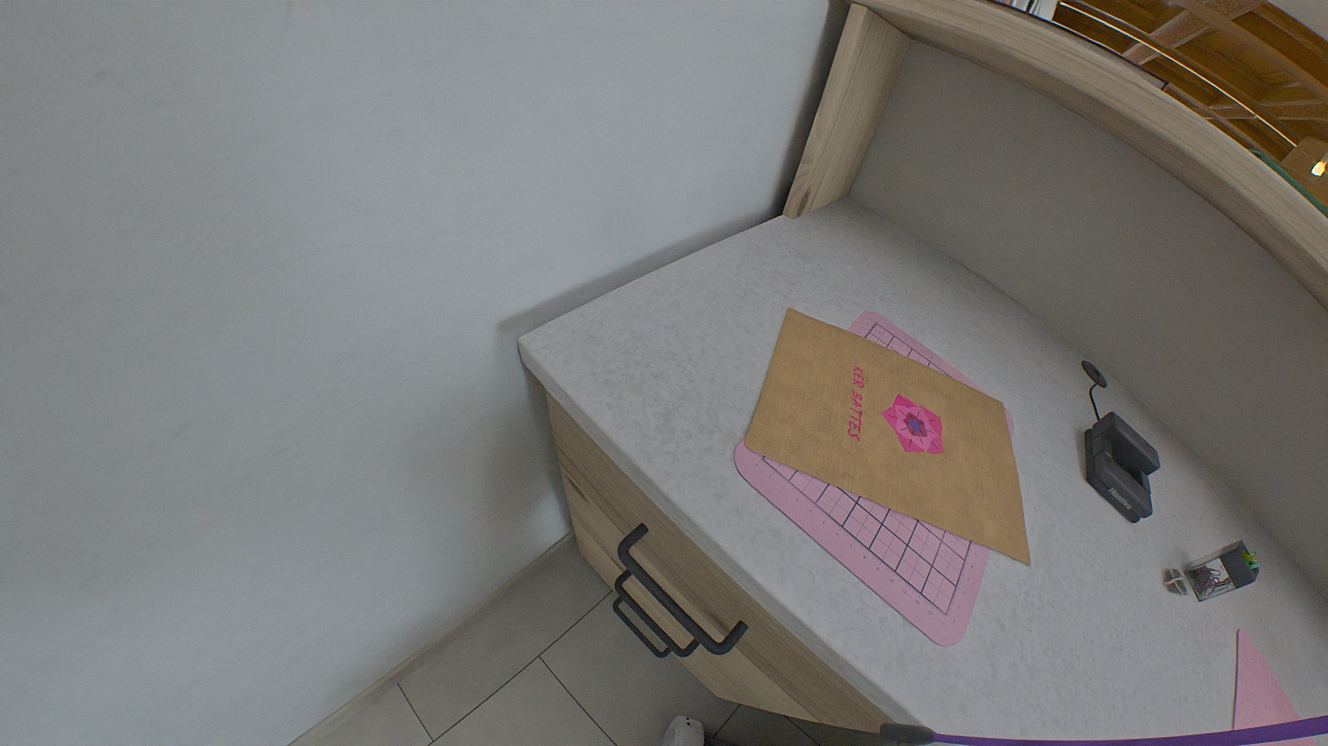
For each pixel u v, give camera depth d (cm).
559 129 25.9
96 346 9.8
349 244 19.6
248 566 23.8
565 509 74.4
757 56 34.9
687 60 29.5
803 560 23.3
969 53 36.4
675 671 74.4
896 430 31.3
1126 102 20.4
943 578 22.9
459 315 29.8
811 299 42.9
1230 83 149.5
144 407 13.0
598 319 35.4
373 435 29.3
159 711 18.5
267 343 18.3
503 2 17.1
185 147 10.0
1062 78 23.8
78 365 9.2
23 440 7.1
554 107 24.4
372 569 38.6
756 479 26.6
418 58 16.1
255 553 24.0
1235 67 138.2
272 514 24.1
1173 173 28.2
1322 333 18.2
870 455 29.2
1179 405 38.9
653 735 64.9
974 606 21.7
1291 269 18.7
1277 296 22.7
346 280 20.7
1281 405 24.9
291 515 25.8
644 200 37.9
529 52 20.4
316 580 31.8
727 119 38.6
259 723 33.6
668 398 30.6
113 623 13.5
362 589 39.0
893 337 40.4
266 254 15.9
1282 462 25.7
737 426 29.7
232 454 19.2
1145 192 33.4
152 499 14.9
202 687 23.0
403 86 16.5
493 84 20.2
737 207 52.3
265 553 24.9
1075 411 38.4
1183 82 231.9
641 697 69.9
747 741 65.6
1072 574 23.5
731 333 36.8
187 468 16.6
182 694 20.8
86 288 8.5
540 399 45.9
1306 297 19.2
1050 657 19.0
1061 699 16.8
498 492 51.2
